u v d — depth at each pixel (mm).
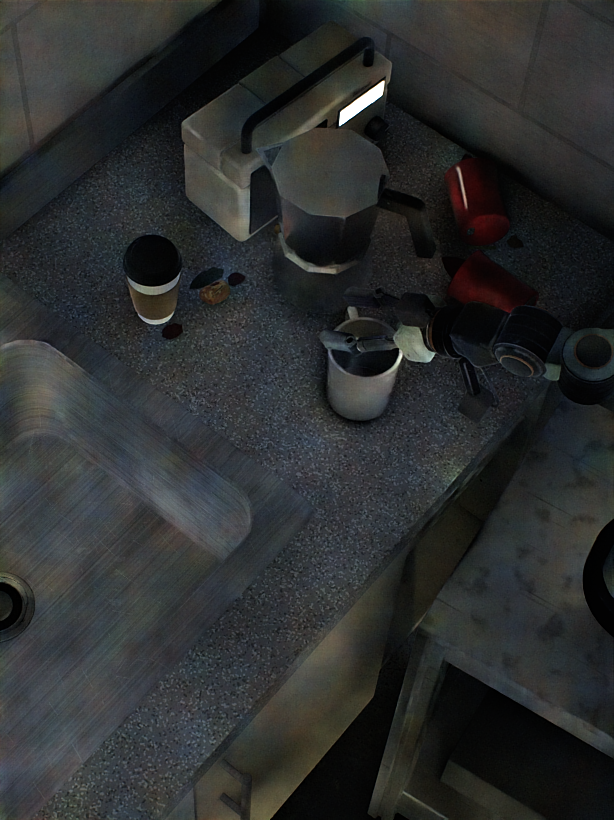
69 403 1805
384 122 1856
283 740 1965
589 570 1745
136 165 1890
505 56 1793
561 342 1236
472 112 1902
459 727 2319
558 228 1867
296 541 1627
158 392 1713
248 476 1663
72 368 1737
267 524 1633
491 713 2227
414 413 1718
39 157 1781
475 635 1739
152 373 1730
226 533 1749
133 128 1913
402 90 1964
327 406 1717
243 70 1982
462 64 1853
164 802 1473
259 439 1691
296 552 1620
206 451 1677
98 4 1717
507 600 1764
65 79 1751
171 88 1931
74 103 1795
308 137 1660
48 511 1823
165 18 1848
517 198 1889
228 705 1527
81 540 1804
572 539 1809
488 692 2243
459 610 1754
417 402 1725
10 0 1584
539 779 2178
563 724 1729
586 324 1793
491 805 2230
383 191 1626
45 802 1466
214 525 1757
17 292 1777
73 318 1765
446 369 1751
